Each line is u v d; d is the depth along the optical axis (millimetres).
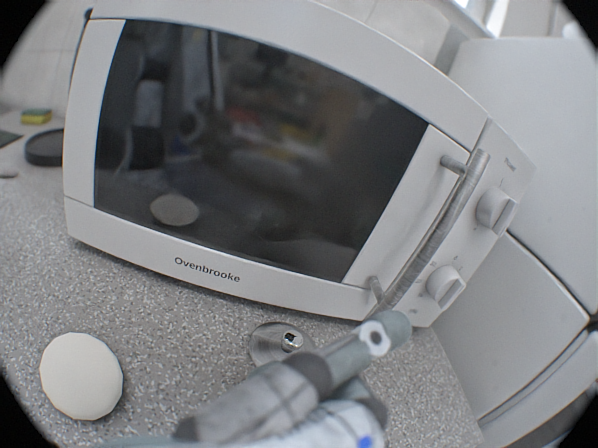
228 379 165
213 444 53
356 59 140
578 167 167
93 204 169
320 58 139
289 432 63
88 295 158
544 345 164
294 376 85
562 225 187
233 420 61
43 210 191
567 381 110
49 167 255
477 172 141
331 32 130
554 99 199
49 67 332
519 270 240
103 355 113
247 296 230
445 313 344
